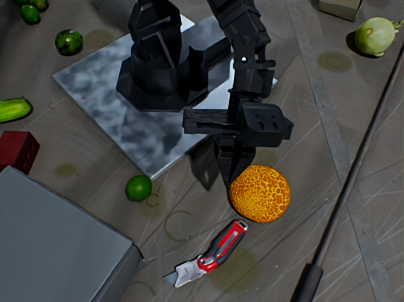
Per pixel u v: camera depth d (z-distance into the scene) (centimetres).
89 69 78.1
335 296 52.5
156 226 58.8
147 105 70.8
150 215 59.9
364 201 61.5
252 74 40.8
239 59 40.9
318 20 91.1
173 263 55.3
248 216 57.5
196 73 76.1
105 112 70.9
